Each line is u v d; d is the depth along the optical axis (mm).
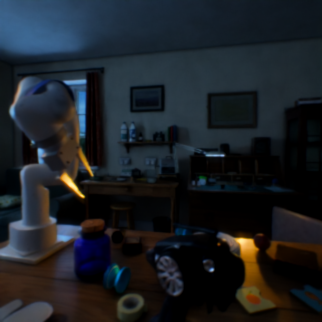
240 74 2444
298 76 2325
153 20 2000
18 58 2828
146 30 2165
